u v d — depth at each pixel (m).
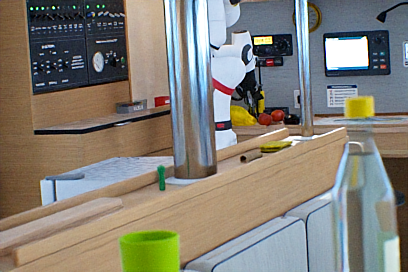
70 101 4.422
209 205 2.299
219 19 4.189
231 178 2.375
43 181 3.065
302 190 2.810
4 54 4.190
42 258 1.711
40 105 4.226
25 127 4.189
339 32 4.933
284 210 2.693
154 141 4.615
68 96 4.409
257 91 4.755
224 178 2.341
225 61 4.182
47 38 4.272
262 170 2.536
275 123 4.792
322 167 2.953
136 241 1.317
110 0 4.718
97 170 3.209
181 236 2.179
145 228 2.043
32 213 1.997
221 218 2.354
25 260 1.668
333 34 4.930
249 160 2.686
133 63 5.467
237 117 4.757
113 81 4.897
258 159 2.520
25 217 1.976
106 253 1.913
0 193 4.281
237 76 4.174
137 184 2.359
